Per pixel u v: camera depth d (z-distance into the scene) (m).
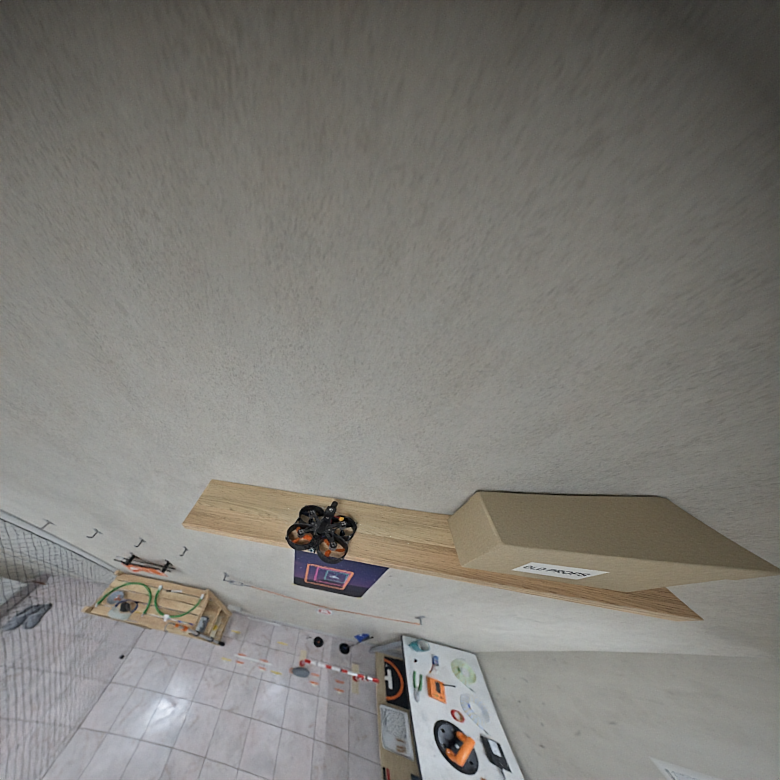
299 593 1.355
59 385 0.516
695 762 0.877
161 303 0.354
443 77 0.231
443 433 0.401
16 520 1.297
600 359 0.321
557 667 1.134
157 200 0.296
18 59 0.281
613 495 0.457
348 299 0.302
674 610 0.424
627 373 0.331
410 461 0.455
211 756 1.802
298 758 1.788
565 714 1.104
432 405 0.370
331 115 0.244
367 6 0.224
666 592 0.441
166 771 1.774
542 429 0.380
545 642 1.092
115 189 0.302
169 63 0.253
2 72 0.288
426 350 0.323
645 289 0.287
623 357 0.320
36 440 0.691
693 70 0.231
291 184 0.264
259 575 1.243
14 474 0.891
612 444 0.391
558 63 0.227
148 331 0.385
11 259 0.382
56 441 0.671
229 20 0.238
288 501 0.580
